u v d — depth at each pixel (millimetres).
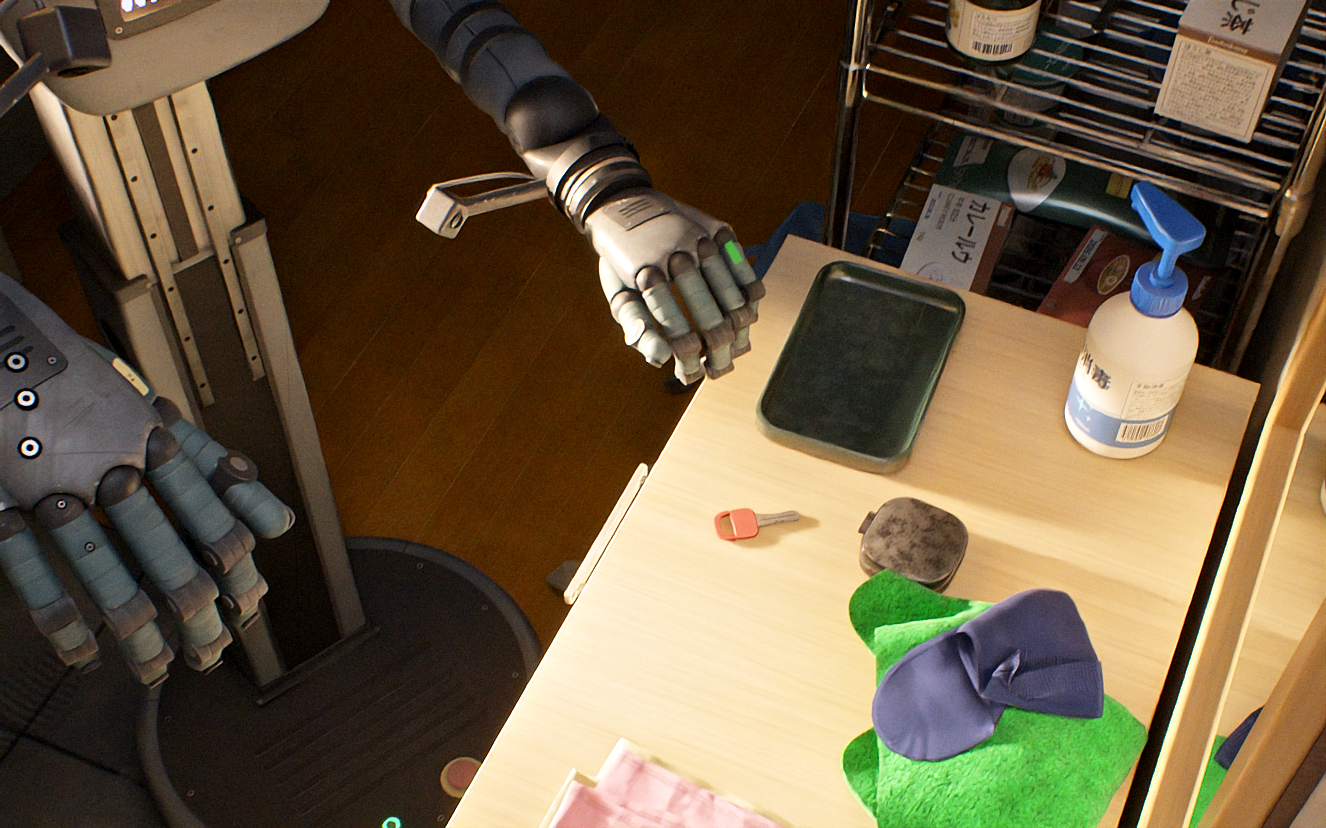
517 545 2289
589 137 1145
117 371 645
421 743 1866
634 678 1077
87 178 1296
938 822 1003
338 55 2855
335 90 2804
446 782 1837
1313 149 1163
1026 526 1152
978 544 1143
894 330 1246
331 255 2589
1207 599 1164
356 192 2668
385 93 2803
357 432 2394
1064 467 1182
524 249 2606
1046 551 1141
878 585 1091
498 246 2608
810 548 1138
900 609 1090
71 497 620
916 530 1121
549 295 2552
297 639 1863
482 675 1917
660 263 1080
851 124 1312
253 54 1097
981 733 1021
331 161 2707
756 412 1182
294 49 2861
